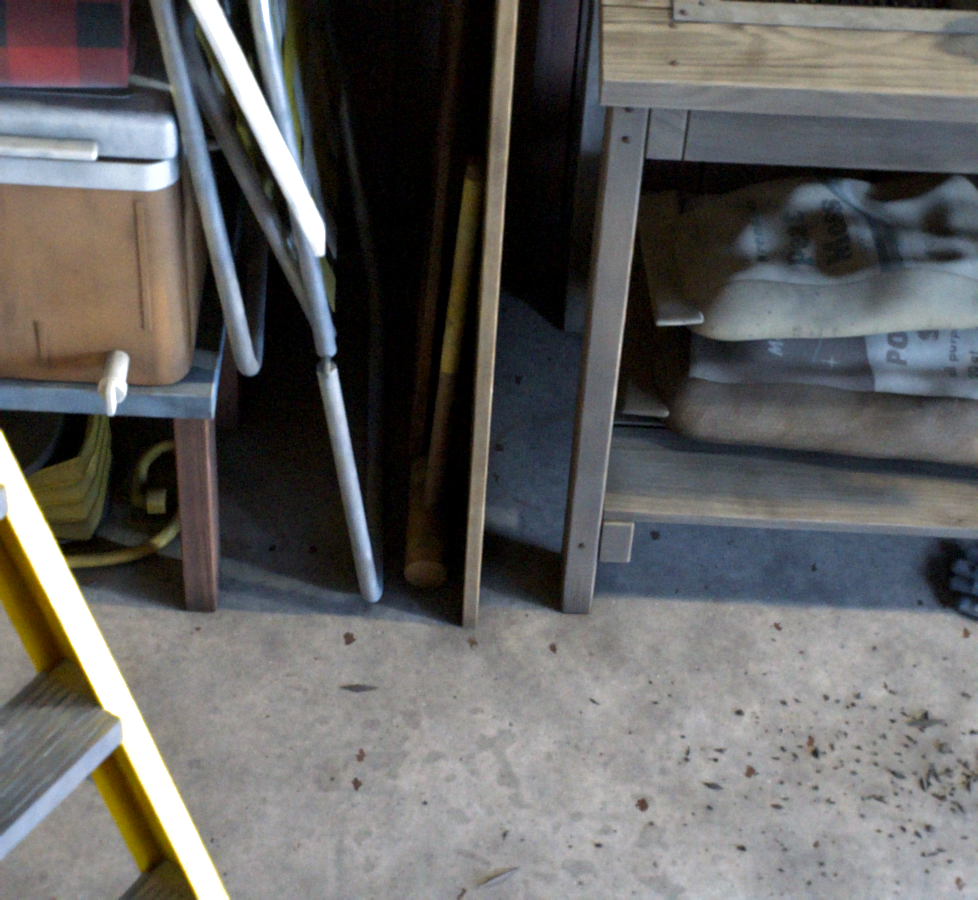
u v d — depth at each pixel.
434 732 3.075
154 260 2.747
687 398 3.102
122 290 2.779
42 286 2.778
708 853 2.975
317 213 2.720
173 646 3.147
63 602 2.080
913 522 3.083
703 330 3.081
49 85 2.598
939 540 3.320
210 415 2.902
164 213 2.706
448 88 2.977
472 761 3.048
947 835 3.008
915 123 2.632
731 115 2.630
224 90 2.685
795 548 3.299
